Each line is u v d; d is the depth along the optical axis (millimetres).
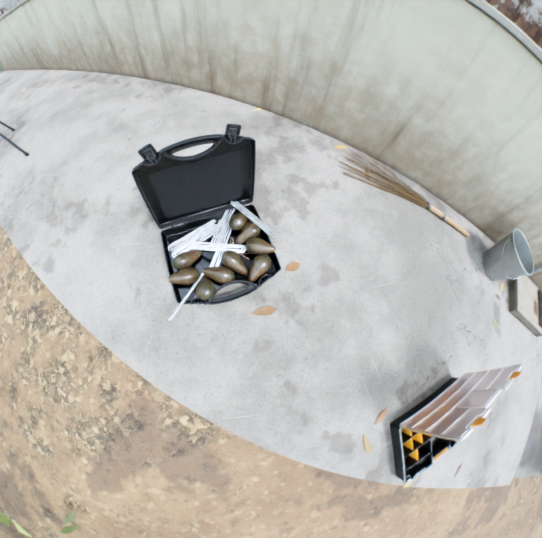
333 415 563
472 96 461
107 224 891
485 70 347
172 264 809
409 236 838
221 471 495
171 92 1316
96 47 1306
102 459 493
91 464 477
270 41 823
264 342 689
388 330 675
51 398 579
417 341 642
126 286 777
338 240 840
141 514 391
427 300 708
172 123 1162
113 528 336
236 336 700
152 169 621
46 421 533
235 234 857
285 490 447
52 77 1705
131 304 749
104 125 1194
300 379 629
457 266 760
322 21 627
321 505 397
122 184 982
